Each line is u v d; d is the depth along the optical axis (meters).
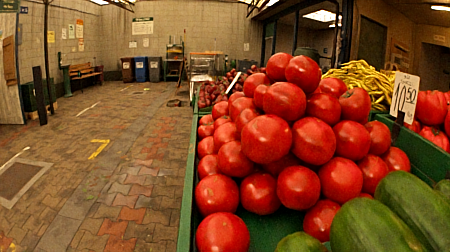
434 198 0.062
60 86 4.488
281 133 0.269
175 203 1.396
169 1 6.503
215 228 0.231
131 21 6.580
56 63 4.176
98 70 6.184
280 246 0.107
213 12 6.808
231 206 0.300
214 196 0.297
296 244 0.100
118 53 6.925
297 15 4.311
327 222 0.238
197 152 0.477
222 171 0.342
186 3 6.597
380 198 0.100
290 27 7.209
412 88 0.276
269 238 0.281
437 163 0.207
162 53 7.143
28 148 1.800
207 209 0.294
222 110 0.565
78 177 1.509
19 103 2.337
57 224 0.982
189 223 0.249
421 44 2.591
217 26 7.005
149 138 2.425
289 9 4.651
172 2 6.529
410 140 0.285
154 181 1.620
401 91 0.310
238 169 0.328
